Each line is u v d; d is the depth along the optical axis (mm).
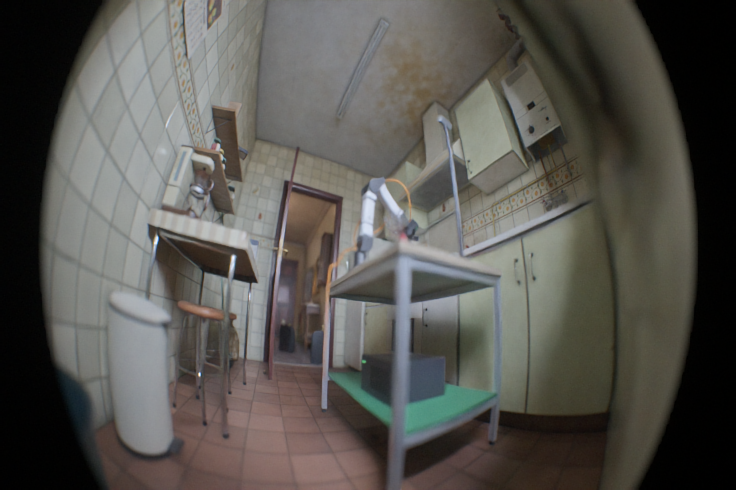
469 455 650
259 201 2699
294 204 4675
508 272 947
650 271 61
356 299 1470
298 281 6758
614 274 383
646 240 69
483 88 1453
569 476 238
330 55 1820
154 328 374
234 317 1231
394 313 1878
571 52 78
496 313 848
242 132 1998
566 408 484
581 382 455
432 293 1286
